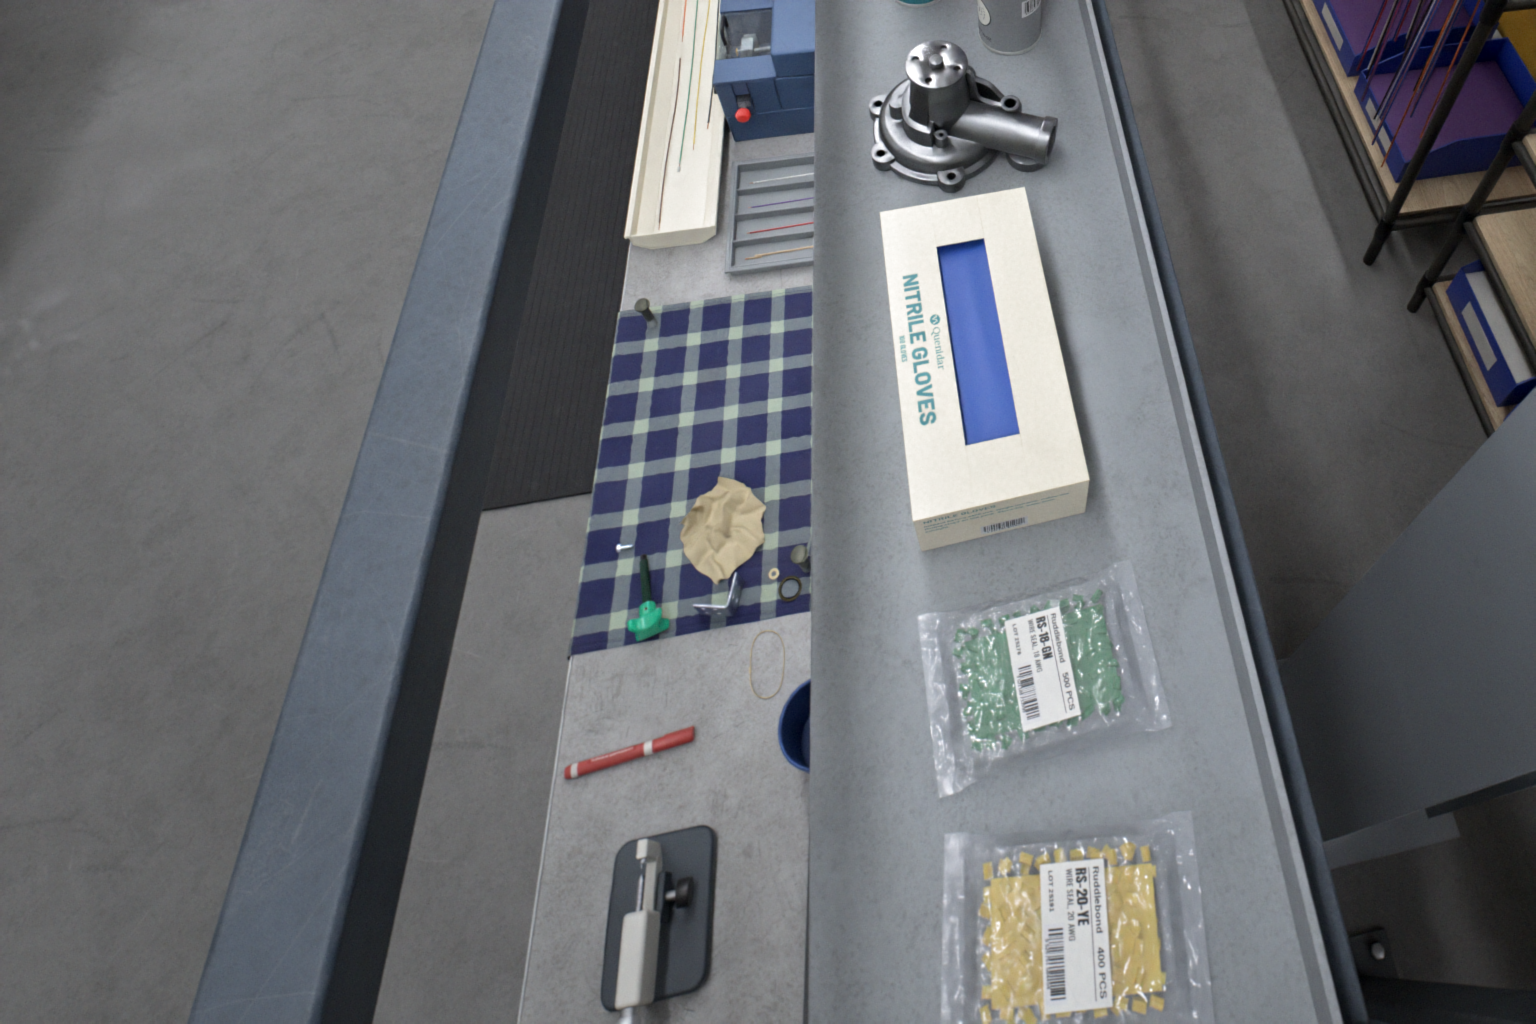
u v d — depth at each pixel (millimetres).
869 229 885
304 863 250
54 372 2260
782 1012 982
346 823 256
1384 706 1345
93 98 2764
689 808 1084
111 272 2427
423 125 2758
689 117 1695
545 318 2392
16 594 1968
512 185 384
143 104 2759
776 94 1602
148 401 2227
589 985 988
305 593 1993
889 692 655
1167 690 664
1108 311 844
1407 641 1248
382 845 262
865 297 842
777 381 1402
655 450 1331
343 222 2547
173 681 1886
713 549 1253
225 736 1835
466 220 373
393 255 2493
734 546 1254
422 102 2809
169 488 2110
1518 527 961
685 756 1114
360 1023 247
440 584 302
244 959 238
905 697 654
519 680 1914
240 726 1846
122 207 2545
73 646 1916
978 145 919
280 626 1954
